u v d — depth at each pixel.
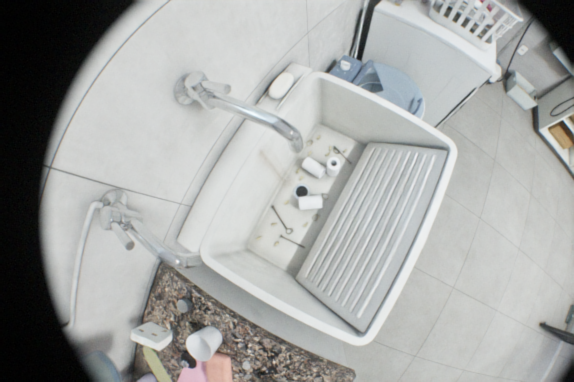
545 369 1.204
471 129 1.431
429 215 0.453
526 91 1.437
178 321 0.366
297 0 0.323
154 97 0.208
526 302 1.290
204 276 0.477
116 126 0.173
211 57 0.259
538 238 1.359
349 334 0.418
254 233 0.670
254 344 0.370
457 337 1.246
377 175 0.594
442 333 1.248
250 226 0.623
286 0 0.298
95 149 0.155
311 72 0.489
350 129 0.661
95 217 0.190
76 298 0.168
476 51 0.547
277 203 0.684
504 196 1.380
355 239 0.551
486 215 1.354
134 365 0.339
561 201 1.422
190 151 0.350
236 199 0.458
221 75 0.308
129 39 0.118
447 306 1.271
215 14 0.201
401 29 0.602
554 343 1.244
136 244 0.300
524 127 1.485
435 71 0.715
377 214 0.542
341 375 0.369
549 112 1.246
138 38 0.128
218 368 0.335
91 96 0.116
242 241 0.616
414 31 0.582
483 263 1.313
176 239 0.431
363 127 0.615
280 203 0.684
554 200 1.415
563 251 1.361
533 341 1.247
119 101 0.158
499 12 0.474
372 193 0.572
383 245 0.490
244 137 0.457
